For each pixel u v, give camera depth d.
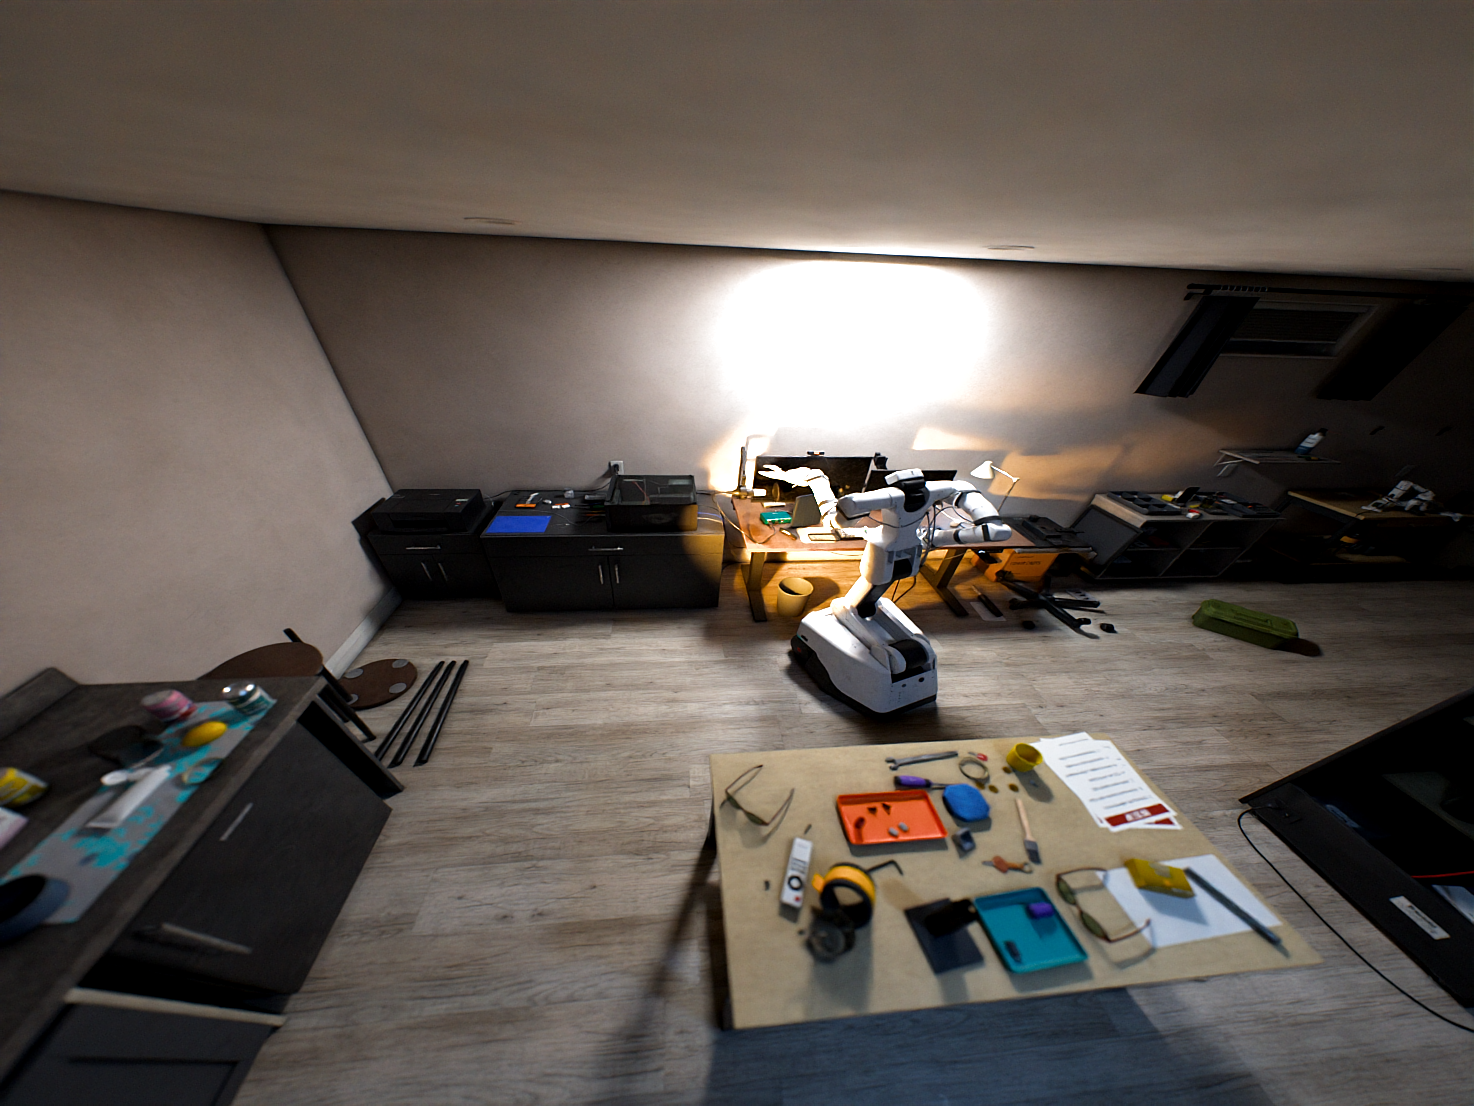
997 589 3.246
